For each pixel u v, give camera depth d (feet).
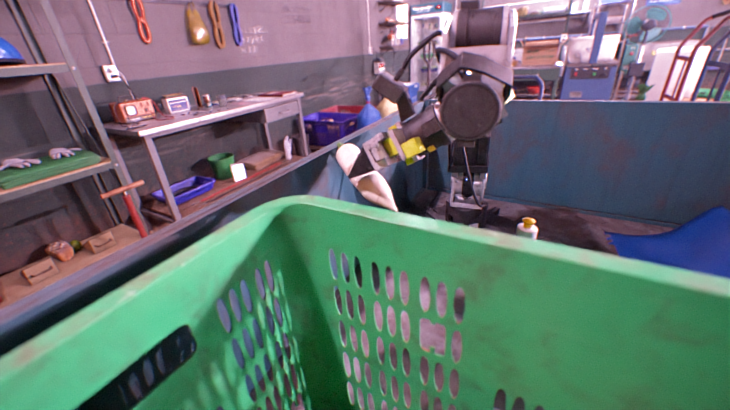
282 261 1.204
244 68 9.794
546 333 0.848
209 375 0.958
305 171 1.696
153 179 7.916
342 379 1.382
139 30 7.076
